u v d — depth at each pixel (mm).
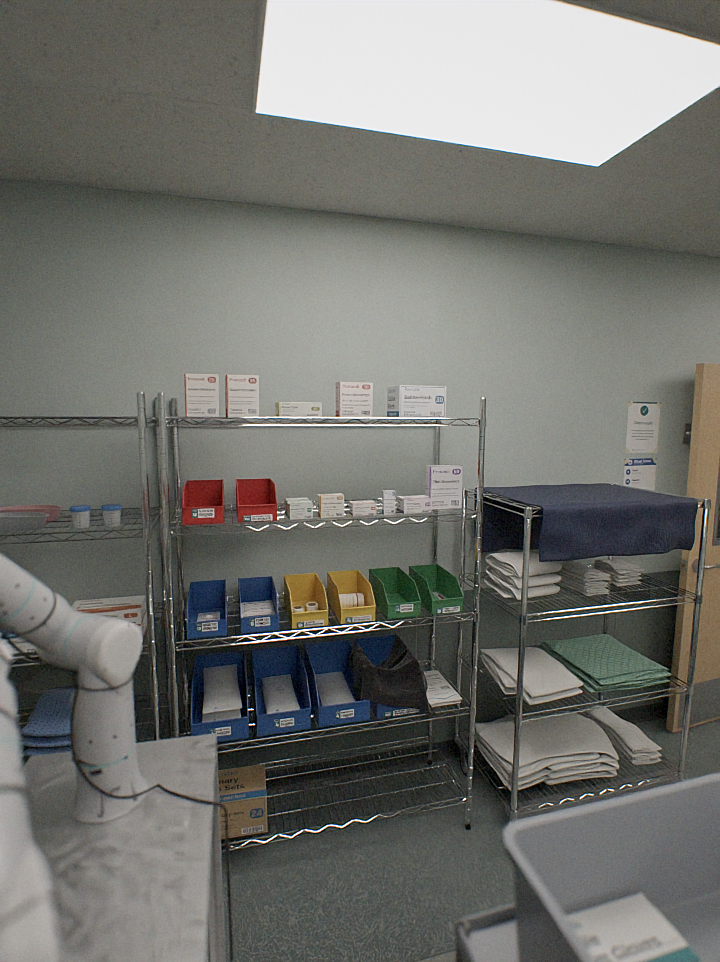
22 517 1645
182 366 2110
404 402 1948
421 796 2379
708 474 2704
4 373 1947
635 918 857
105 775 1060
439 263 2343
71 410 2022
